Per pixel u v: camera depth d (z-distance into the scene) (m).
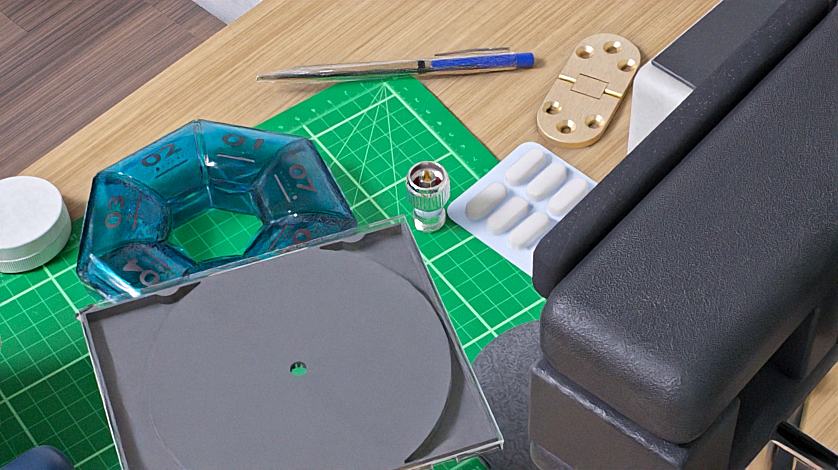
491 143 0.892
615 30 0.940
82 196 0.879
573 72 0.915
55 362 0.813
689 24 0.941
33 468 0.711
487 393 0.780
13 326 0.826
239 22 0.953
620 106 0.905
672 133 0.512
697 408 0.462
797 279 0.480
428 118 0.900
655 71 0.816
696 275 0.478
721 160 0.504
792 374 0.536
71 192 0.881
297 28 0.949
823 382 0.796
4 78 1.968
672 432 0.470
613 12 0.948
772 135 0.509
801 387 0.540
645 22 0.943
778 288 0.476
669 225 0.489
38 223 0.841
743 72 0.527
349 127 0.898
